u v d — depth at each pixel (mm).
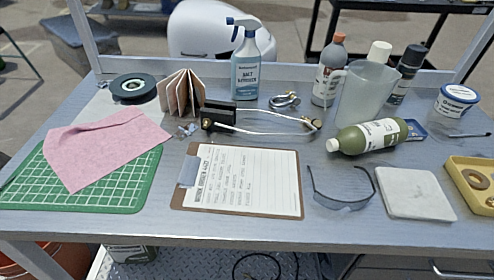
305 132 848
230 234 589
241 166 729
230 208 632
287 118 844
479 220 637
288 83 1060
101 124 823
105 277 1073
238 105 941
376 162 764
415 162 769
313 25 2431
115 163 719
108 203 631
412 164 763
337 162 759
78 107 901
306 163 752
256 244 592
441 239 597
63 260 1104
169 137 803
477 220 637
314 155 776
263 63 1026
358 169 742
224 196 656
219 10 2030
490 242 597
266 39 2131
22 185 660
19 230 579
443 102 926
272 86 1039
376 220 627
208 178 695
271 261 1144
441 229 615
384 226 616
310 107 948
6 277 974
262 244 592
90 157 732
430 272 717
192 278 1082
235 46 2029
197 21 1936
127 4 3271
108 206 625
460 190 692
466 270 701
